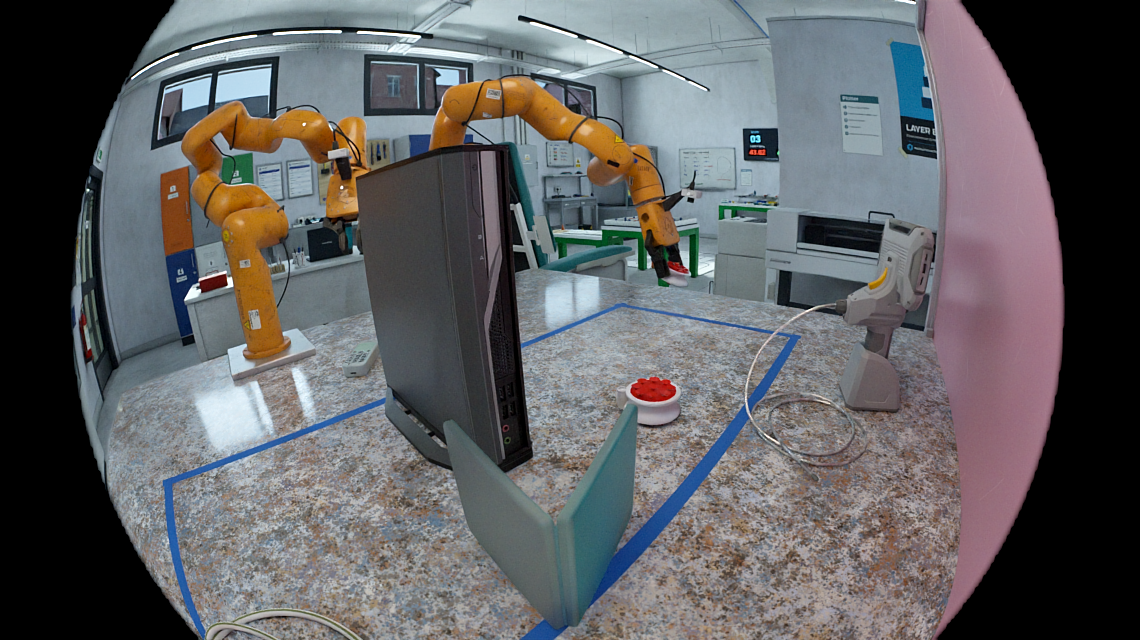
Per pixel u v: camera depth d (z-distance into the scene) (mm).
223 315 1833
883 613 173
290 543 287
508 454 430
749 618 221
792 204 1867
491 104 769
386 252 471
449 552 310
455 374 399
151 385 557
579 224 7759
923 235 347
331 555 286
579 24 4950
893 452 365
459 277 358
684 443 458
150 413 451
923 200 1367
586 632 231
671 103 7516
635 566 292
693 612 238
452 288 361
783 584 244
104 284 2076
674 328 836
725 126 6913
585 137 800
